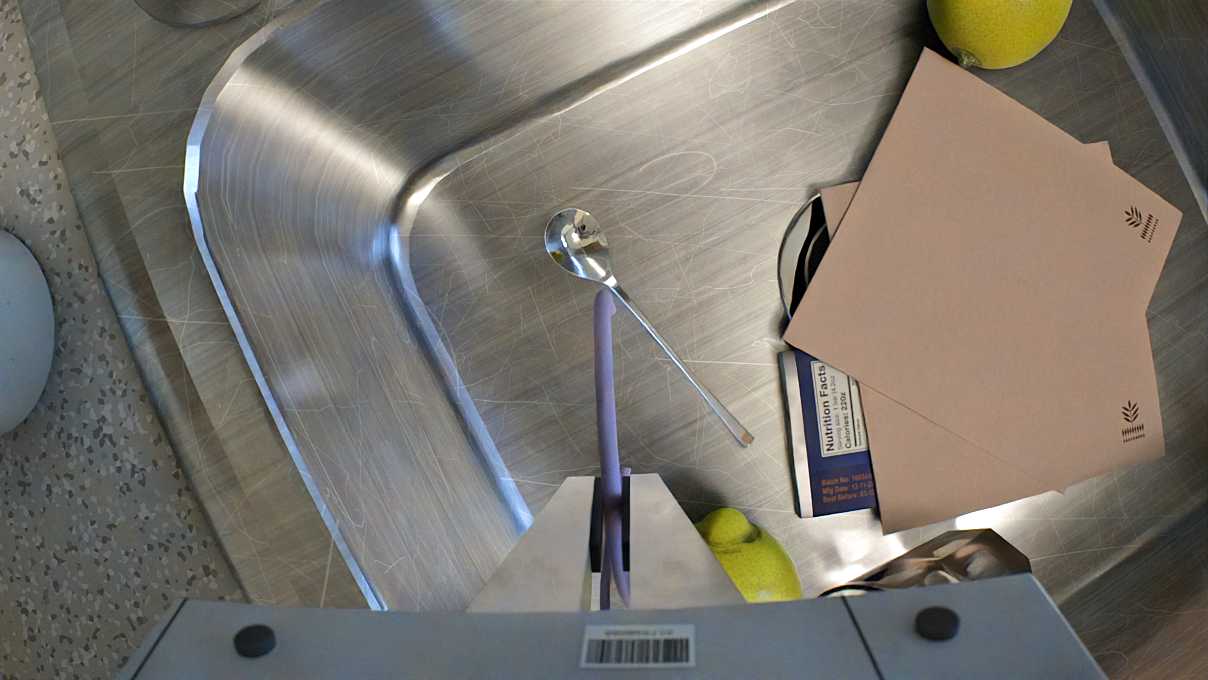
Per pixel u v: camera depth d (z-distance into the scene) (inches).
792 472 15.51
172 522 9.20
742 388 15.69
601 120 16.02
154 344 9.15
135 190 9.31
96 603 9.19
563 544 6.87
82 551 9.23
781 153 15.87
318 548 9.04
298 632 4.27
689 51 16.02
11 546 9.27
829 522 15.51
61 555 9.24
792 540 15.52
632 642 4.12
